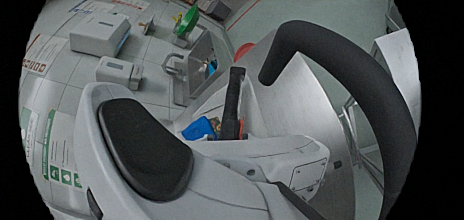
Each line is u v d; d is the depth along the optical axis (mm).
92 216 131
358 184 361
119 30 463
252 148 114
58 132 170
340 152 116
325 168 67
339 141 122
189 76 720
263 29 1391
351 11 484
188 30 804
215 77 546
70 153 191
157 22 910
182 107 697
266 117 237
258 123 247
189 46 1053
